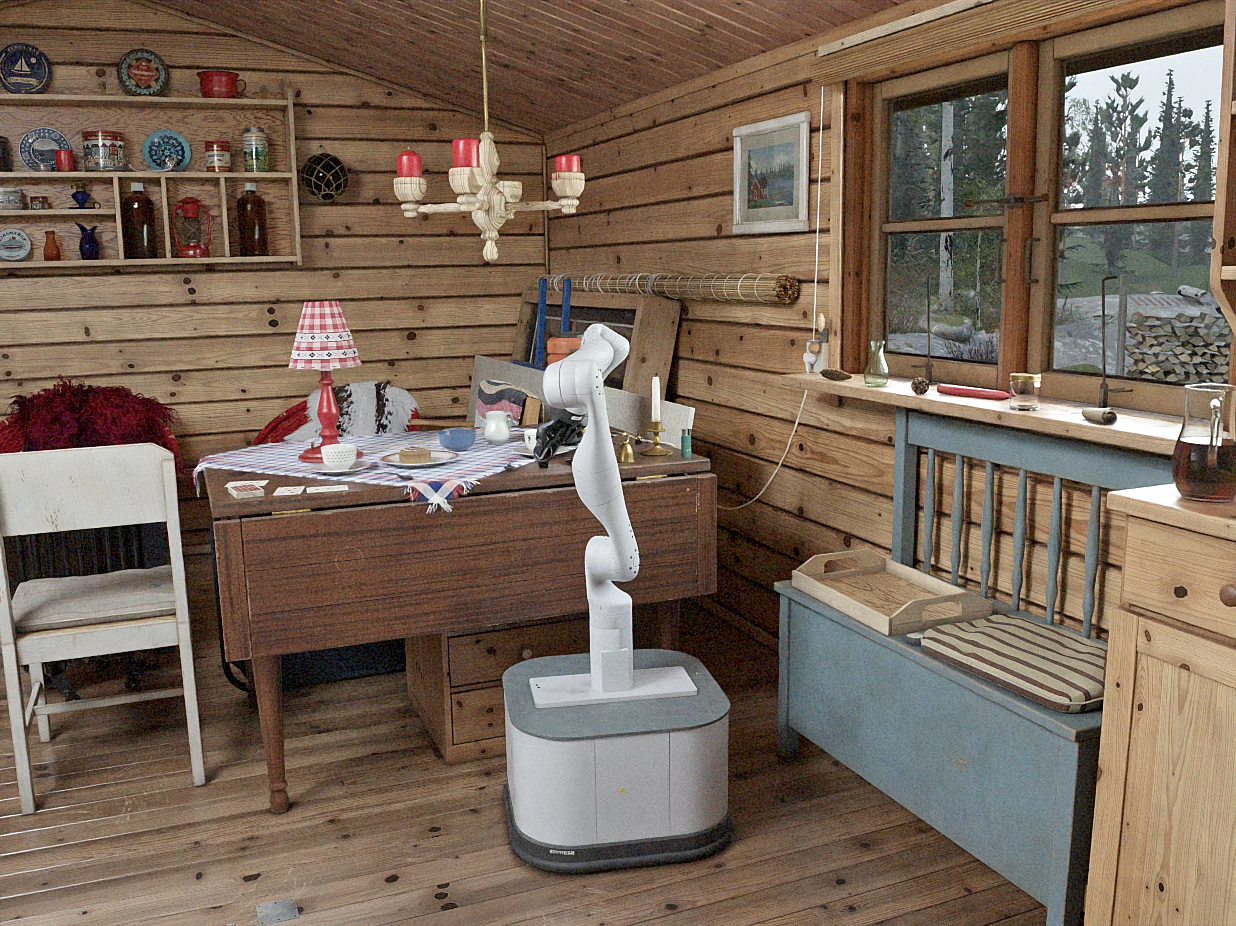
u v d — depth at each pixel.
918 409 2.428
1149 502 1.567
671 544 2.622
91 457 2.403
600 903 2.077
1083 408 2.195
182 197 4.478
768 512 3.426
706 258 3.667
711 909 2.051
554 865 2.173
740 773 2.611
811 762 2.661
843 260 2.933
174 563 2.502
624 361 4.399
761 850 2.259
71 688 3.058
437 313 4.985
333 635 2.335
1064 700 1.813
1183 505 1.537
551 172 5.009
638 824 2.186
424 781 2.593
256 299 4.667
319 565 2.299
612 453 2.164
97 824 2.388
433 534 2.387
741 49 3.201
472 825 2.382
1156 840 1.619
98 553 3.176
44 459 2.365
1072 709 1.812
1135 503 1.589
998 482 2.448
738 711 2.979
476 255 5.012
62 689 3.047
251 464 2.688
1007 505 2.427
